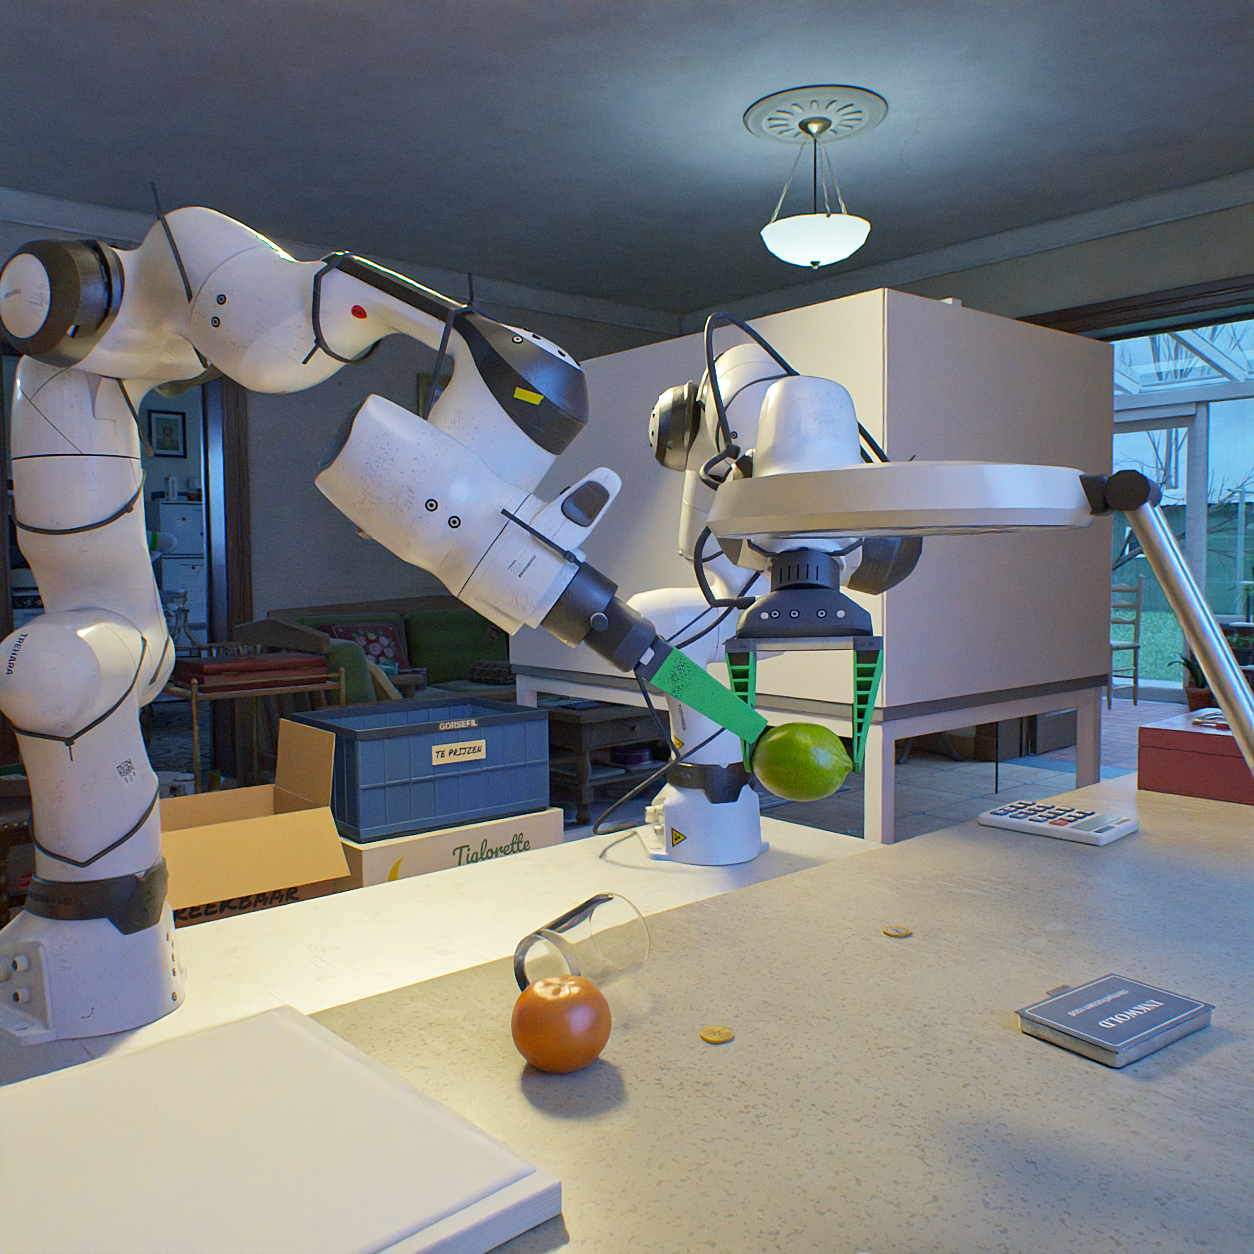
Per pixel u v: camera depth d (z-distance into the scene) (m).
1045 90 3.790
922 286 5.920
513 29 3.323
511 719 2.437
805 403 0.895
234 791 2.346
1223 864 1.128
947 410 2.336
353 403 5.835
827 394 0.902
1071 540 2.687
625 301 6.848
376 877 2.209
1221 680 0.392
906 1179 0.562
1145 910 0.985
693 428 1.304
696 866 1.526
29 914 1.018
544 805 2.502
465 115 3.964
